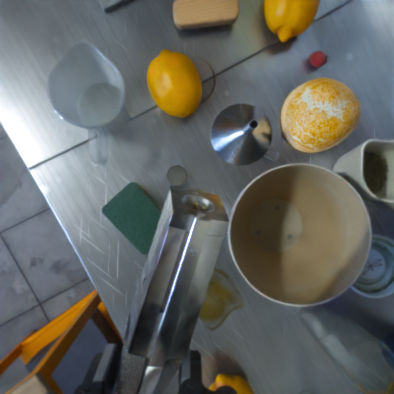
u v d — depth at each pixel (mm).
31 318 1437
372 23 606
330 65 603
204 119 591
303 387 605
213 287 593
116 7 581
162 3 585
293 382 604
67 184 578
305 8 531
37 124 574
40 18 574
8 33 571
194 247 192
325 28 602
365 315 610
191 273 198
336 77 604
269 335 601
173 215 187
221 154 582
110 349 248
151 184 586
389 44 609
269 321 600
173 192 207
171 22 586
